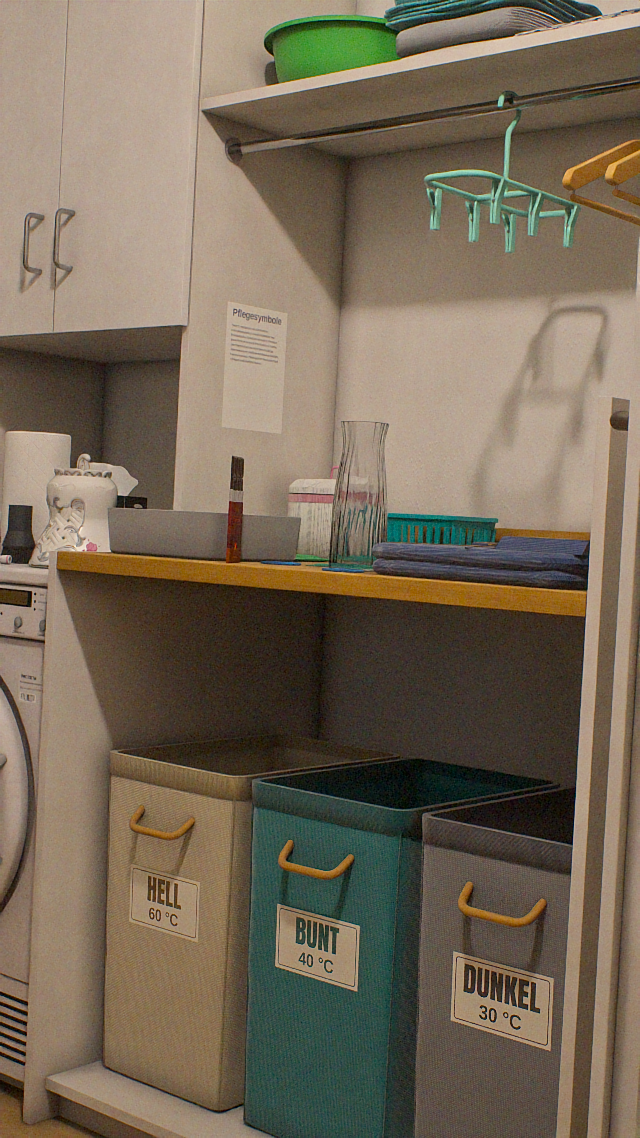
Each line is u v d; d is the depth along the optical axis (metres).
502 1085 1.920
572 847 1.848
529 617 2.519
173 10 2.509
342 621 2.778
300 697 2.767
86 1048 2.425
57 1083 2.345
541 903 1.874
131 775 2.359
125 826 2.372
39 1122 2.358
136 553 2.307
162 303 2.518
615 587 1.733
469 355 2.602
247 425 2.619
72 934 2.388
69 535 2.488
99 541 2.497
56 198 2.697
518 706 2.531
